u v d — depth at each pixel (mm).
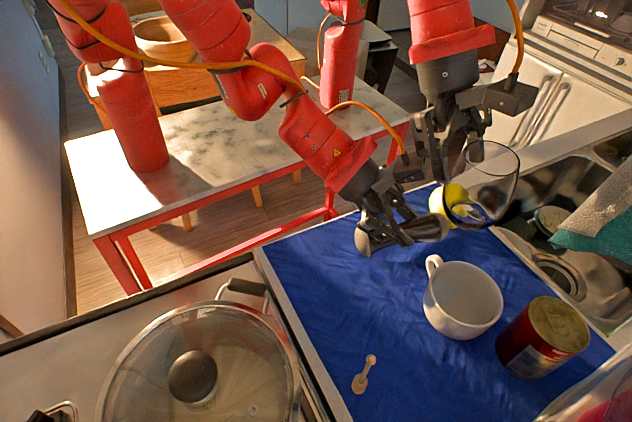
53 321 1206
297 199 1958
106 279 1548
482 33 364
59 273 1397
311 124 480
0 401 458
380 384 512
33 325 1063
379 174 535
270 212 1880
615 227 367
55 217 1559
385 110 1026
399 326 576
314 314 582
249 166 820
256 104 459
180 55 1326
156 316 553
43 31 3332
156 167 788
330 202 1615
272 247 672
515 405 501
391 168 508
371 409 488
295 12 3236
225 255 1429
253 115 472
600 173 927
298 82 471
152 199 731
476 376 526
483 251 693
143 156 754
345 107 1014
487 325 501
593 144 981
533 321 476
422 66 436
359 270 647
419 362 537
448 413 489
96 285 1525
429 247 679
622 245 369
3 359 495
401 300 609
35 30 2303
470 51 413
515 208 982
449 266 578
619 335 585
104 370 493
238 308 403
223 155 842
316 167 509
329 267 648
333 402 492
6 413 449
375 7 3395
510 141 1677
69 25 492
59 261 1438
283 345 376
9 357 497
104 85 649
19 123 1491
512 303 616
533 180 918
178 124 920
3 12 1749
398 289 624
